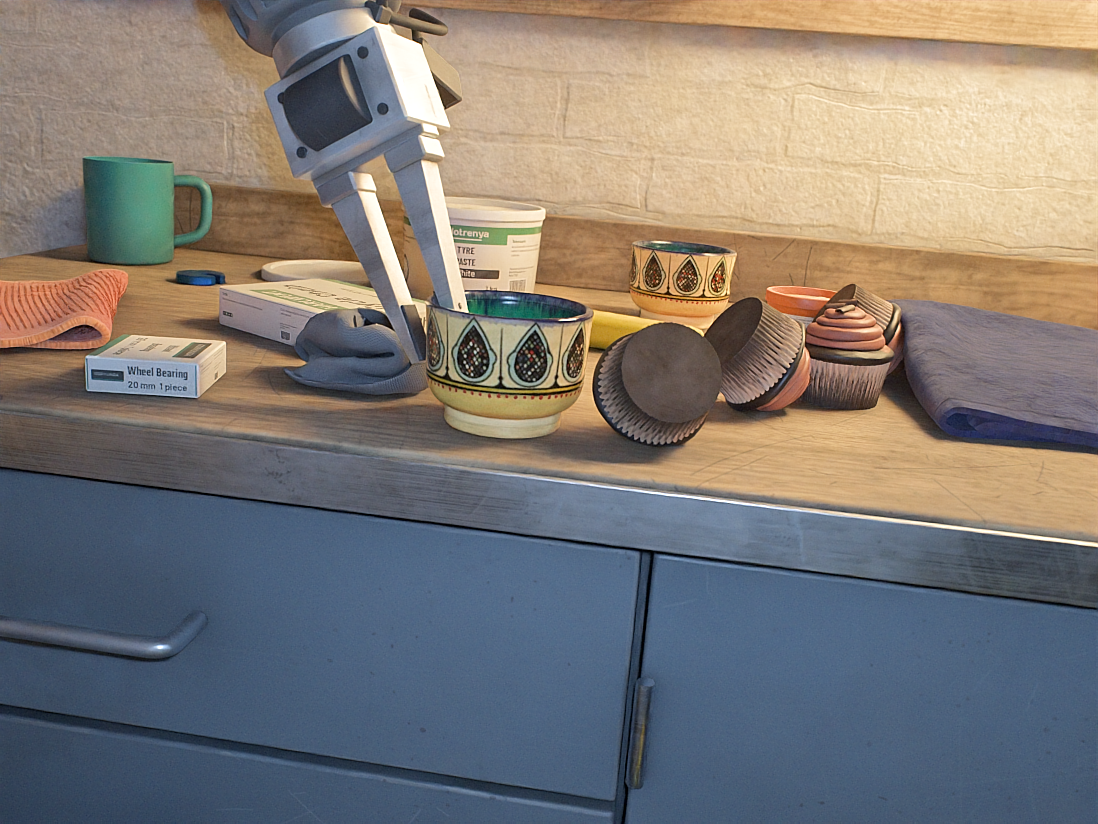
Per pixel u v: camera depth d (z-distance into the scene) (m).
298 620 0.582
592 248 1.093
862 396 0.684
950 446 0.620
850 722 0.548
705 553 0.519
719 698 0.556
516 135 1.098
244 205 1.137
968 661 0.531
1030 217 1.043
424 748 0.590
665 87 1.065
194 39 1.124
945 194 1.050
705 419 0.582
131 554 0.588
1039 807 0.544
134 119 1.155
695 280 0.897
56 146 1.176
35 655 0.614
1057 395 0.659
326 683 0.589
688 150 1.076
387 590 0.570
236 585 0.583
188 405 0.582
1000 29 0.989
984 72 1.018
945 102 1.030
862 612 0.533
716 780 0.568
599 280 1.100
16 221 1.205
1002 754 0.540
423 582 0.565
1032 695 0.530
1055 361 0.728
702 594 0.543
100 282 0.804
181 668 0.601
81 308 0.708
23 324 0.699
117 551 0.589
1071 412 0.644
